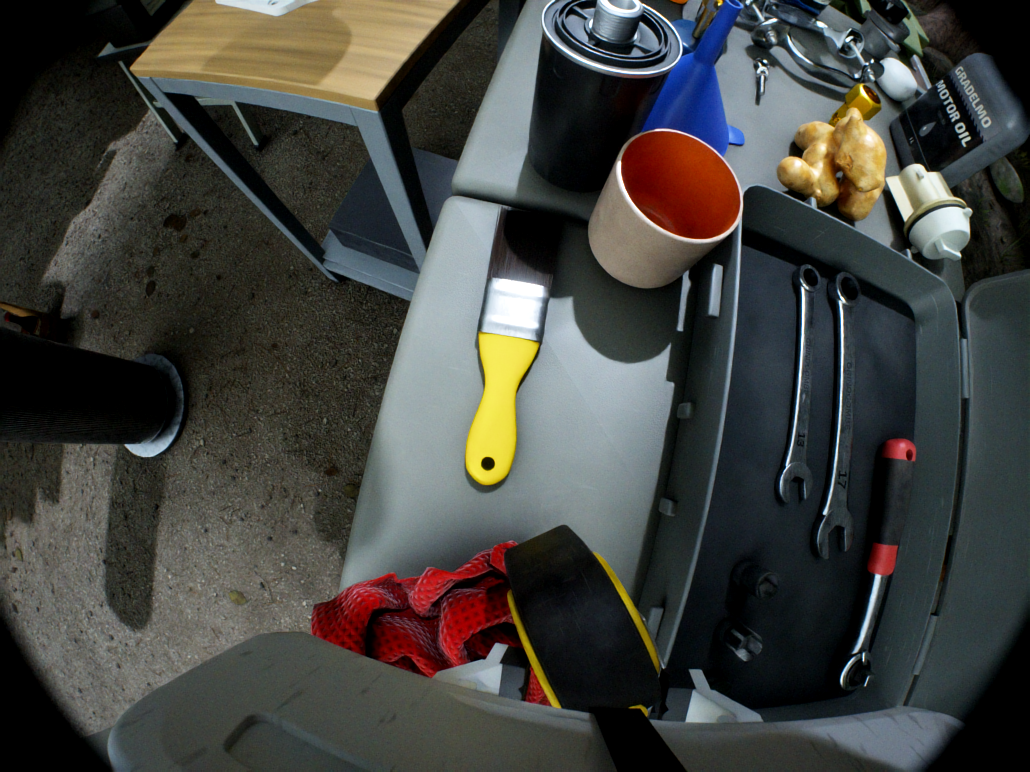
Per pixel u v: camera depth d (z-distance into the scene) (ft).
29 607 2.446
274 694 0.218
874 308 0.835
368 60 0.929
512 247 0.843
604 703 0.318
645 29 0.564
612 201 0.689
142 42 1.987
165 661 2.635
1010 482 0.532
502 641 0.679
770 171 0.990
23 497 2.694
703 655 0.677
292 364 3.221
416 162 2.691
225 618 2.795
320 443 3.135
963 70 0.674
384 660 0.600
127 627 2.643
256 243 3.372
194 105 1.237
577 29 0.551
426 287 0.863
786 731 0.208
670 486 0.795
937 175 0.894
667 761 0.176
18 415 1.432
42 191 3.301
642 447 0.837
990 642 0.436
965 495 0.629
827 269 0.838
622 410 0.847
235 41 0.930
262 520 2.989
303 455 3.108
